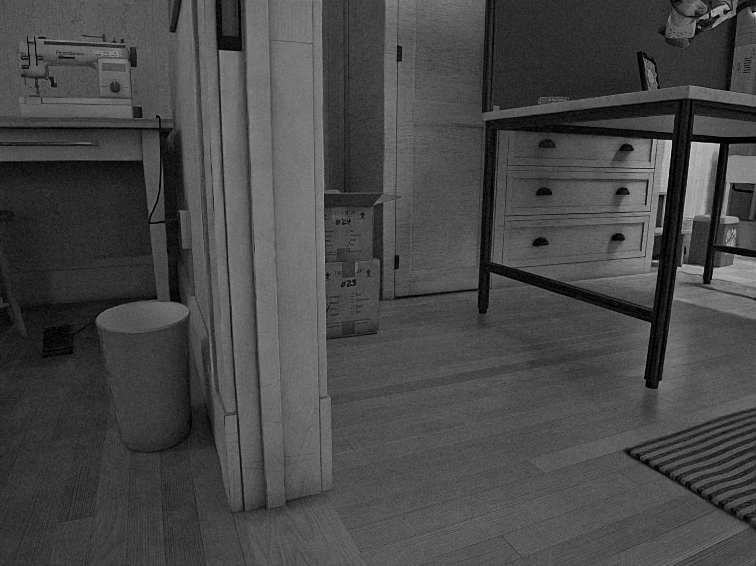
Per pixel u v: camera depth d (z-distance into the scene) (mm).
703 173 3769
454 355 1677
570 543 828
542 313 2163
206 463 1052
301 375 892
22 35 2009
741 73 1379
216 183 779
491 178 2042
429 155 2305
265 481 895
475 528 867
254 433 879
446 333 1897
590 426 1214
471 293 2497
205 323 1346
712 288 2636
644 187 2873
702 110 1275
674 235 1322
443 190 2368
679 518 882
